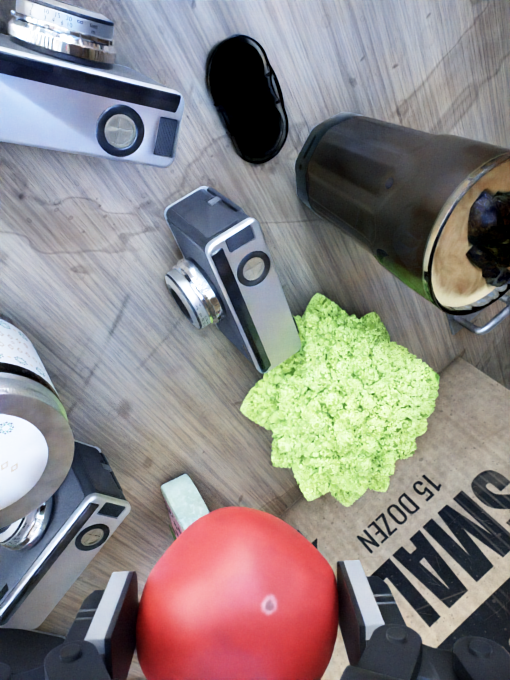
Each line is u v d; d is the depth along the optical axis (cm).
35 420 30.6
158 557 55.8
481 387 61.4
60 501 40.7
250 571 17.1
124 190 36.6
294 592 17.3
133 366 43.5
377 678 12.9
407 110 44.8
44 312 37.9
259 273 36.9
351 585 17.6
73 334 39.7
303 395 43.8
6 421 29.7
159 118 29.0
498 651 14.4
